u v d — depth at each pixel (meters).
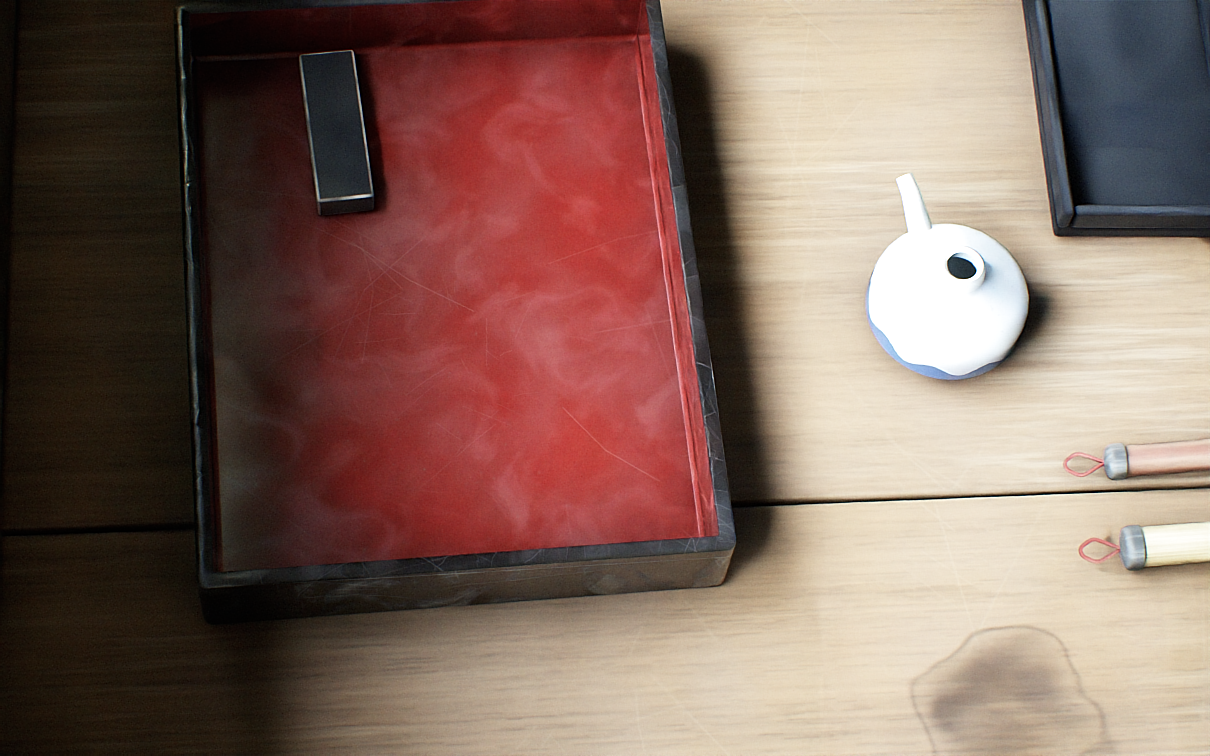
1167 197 1.012
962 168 1.020
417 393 0.950
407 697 0.903
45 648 0.900
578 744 0.900
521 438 0.945
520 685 0.908
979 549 0.946
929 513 0.951
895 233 1.004
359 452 0.937
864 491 0.953
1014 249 1.005
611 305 0.973
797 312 0.985
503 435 0.945
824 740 0.908
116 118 0.999
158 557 0.919
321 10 0.987
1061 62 1.027
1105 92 1.022
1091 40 1.033
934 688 0.920
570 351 0.963
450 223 0.983
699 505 0.938
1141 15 1.040
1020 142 1.028
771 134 1.020
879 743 0.909
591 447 0.945
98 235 0.975
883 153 1.020
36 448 0.934
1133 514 0.958
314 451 0.936
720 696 0.912
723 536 0.899
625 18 1.016
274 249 0.972
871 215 1.007
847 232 1.003
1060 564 0.946
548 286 0.974
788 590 0.933
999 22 1.053
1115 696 0.924
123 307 0.962
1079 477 0.963
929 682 0.921
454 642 0.913
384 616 0.916
